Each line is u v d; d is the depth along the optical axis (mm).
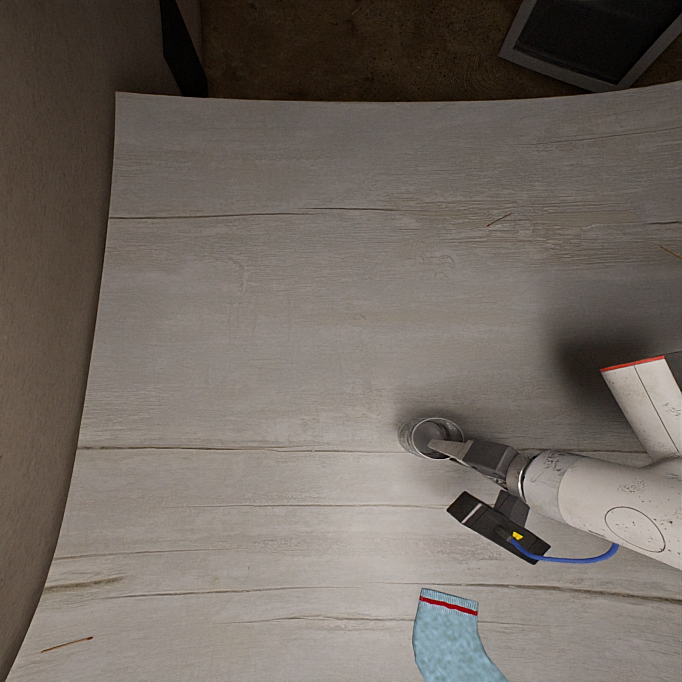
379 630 656
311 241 792
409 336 754
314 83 1921
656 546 374
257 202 808
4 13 897
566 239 795
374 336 753
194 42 1858
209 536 681
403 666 648
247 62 1937
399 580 669
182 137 836
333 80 1924
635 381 457
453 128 844
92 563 674
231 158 827
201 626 656
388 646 652
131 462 705
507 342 752
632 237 796
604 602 668
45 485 911
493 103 855
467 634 651
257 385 733
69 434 977
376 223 800
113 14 1256
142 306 763
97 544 679
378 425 719
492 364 743
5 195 805
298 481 699
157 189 812
